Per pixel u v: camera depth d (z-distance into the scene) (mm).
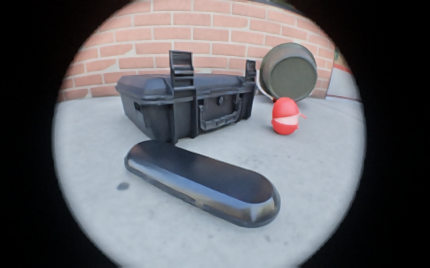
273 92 630
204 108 293
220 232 136
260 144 306
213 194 141
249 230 138
